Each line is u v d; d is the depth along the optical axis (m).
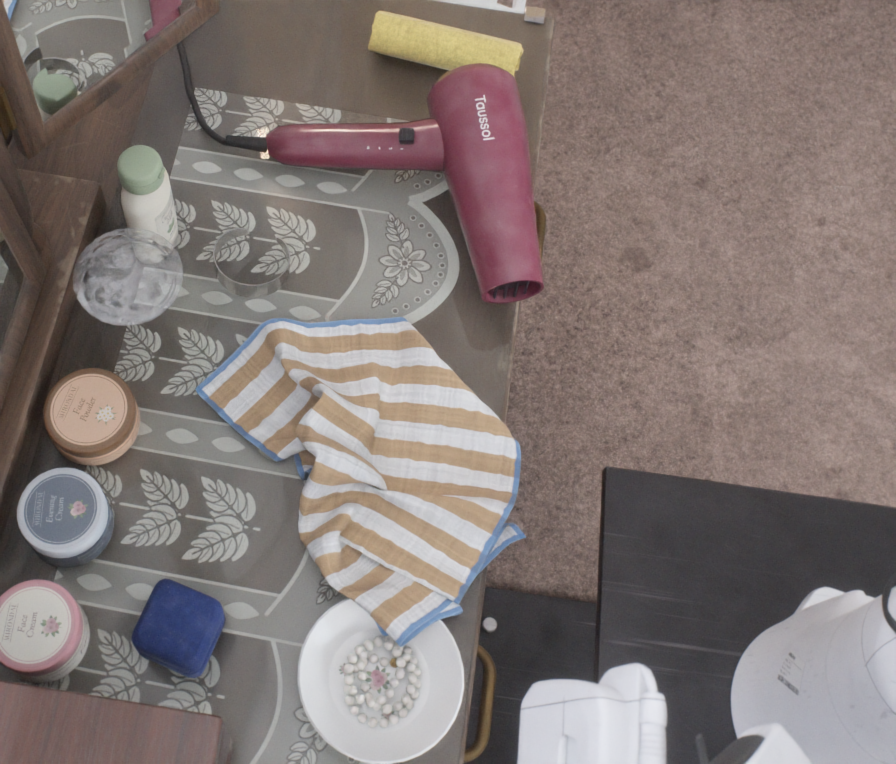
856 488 1.666
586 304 1.794
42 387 0.920
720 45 2.015
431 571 0.852
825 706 0.770
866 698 0.716
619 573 0.938
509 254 0.930
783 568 0.940
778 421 1.711
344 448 0.873
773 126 1.941
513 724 1.512
